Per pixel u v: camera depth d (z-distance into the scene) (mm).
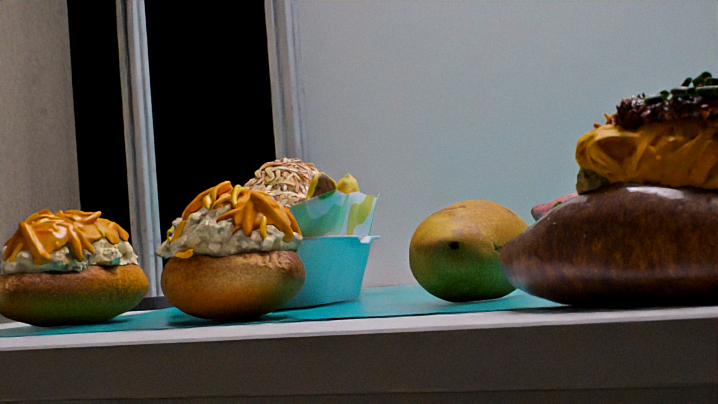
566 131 1329
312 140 1477
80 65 1859
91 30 1850
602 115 1310
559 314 508
